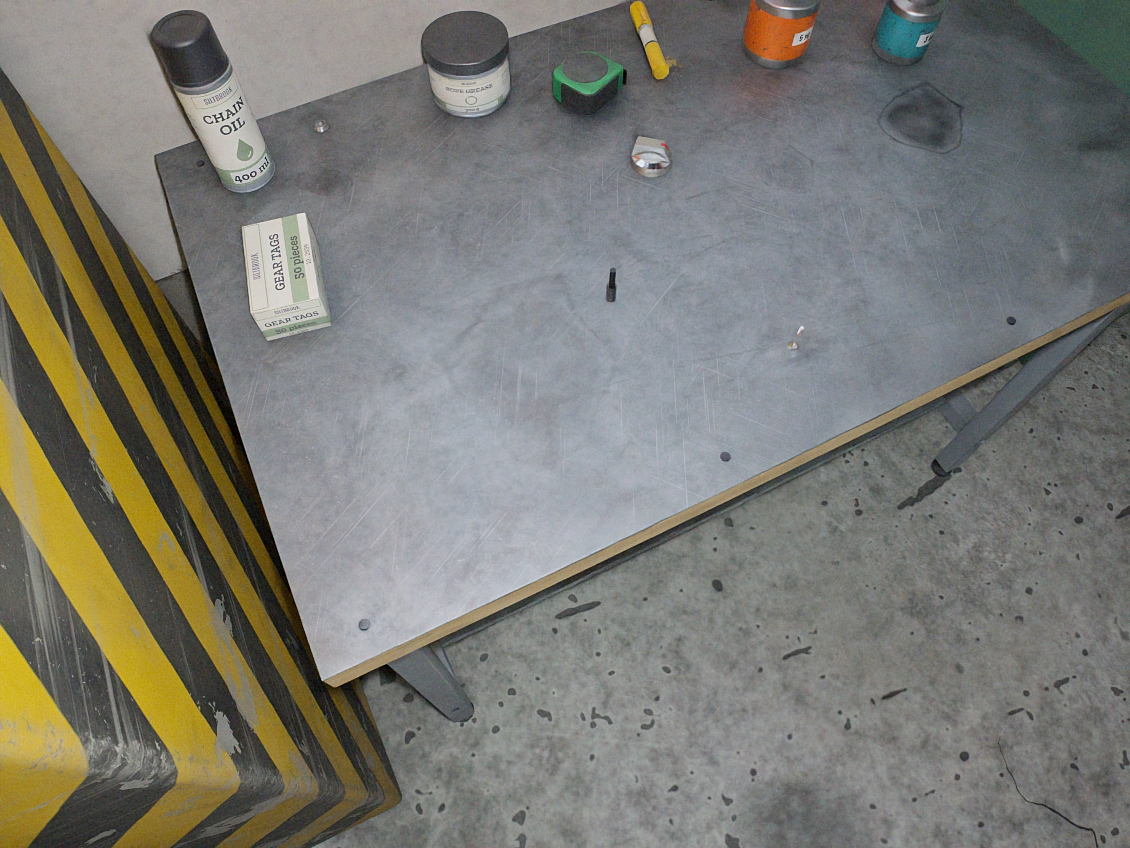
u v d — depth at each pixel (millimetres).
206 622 733
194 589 739
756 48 983
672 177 906
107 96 885
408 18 984
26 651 417
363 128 949
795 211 881
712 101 968
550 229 869
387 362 788
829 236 863
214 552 857
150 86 900
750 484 744
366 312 817
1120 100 976
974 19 1052
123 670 523
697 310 816
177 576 709
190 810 646
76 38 816
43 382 591
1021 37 1035
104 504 612
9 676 392
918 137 938
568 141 935
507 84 953
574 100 942
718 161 918
